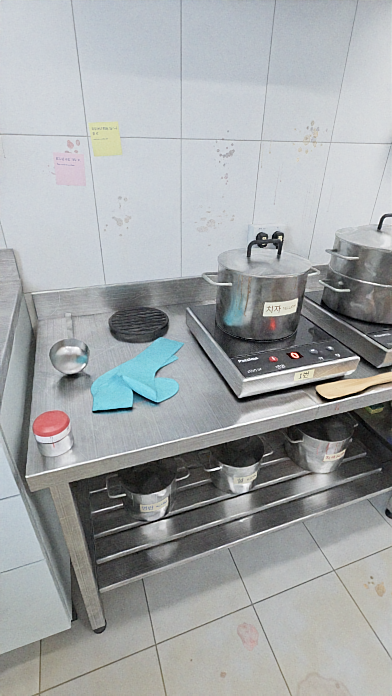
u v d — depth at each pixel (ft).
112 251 3.425
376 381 2.617
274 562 3.781
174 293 3.807
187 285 3.811
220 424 2.248
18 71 2.556
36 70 2.586
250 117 3.238
